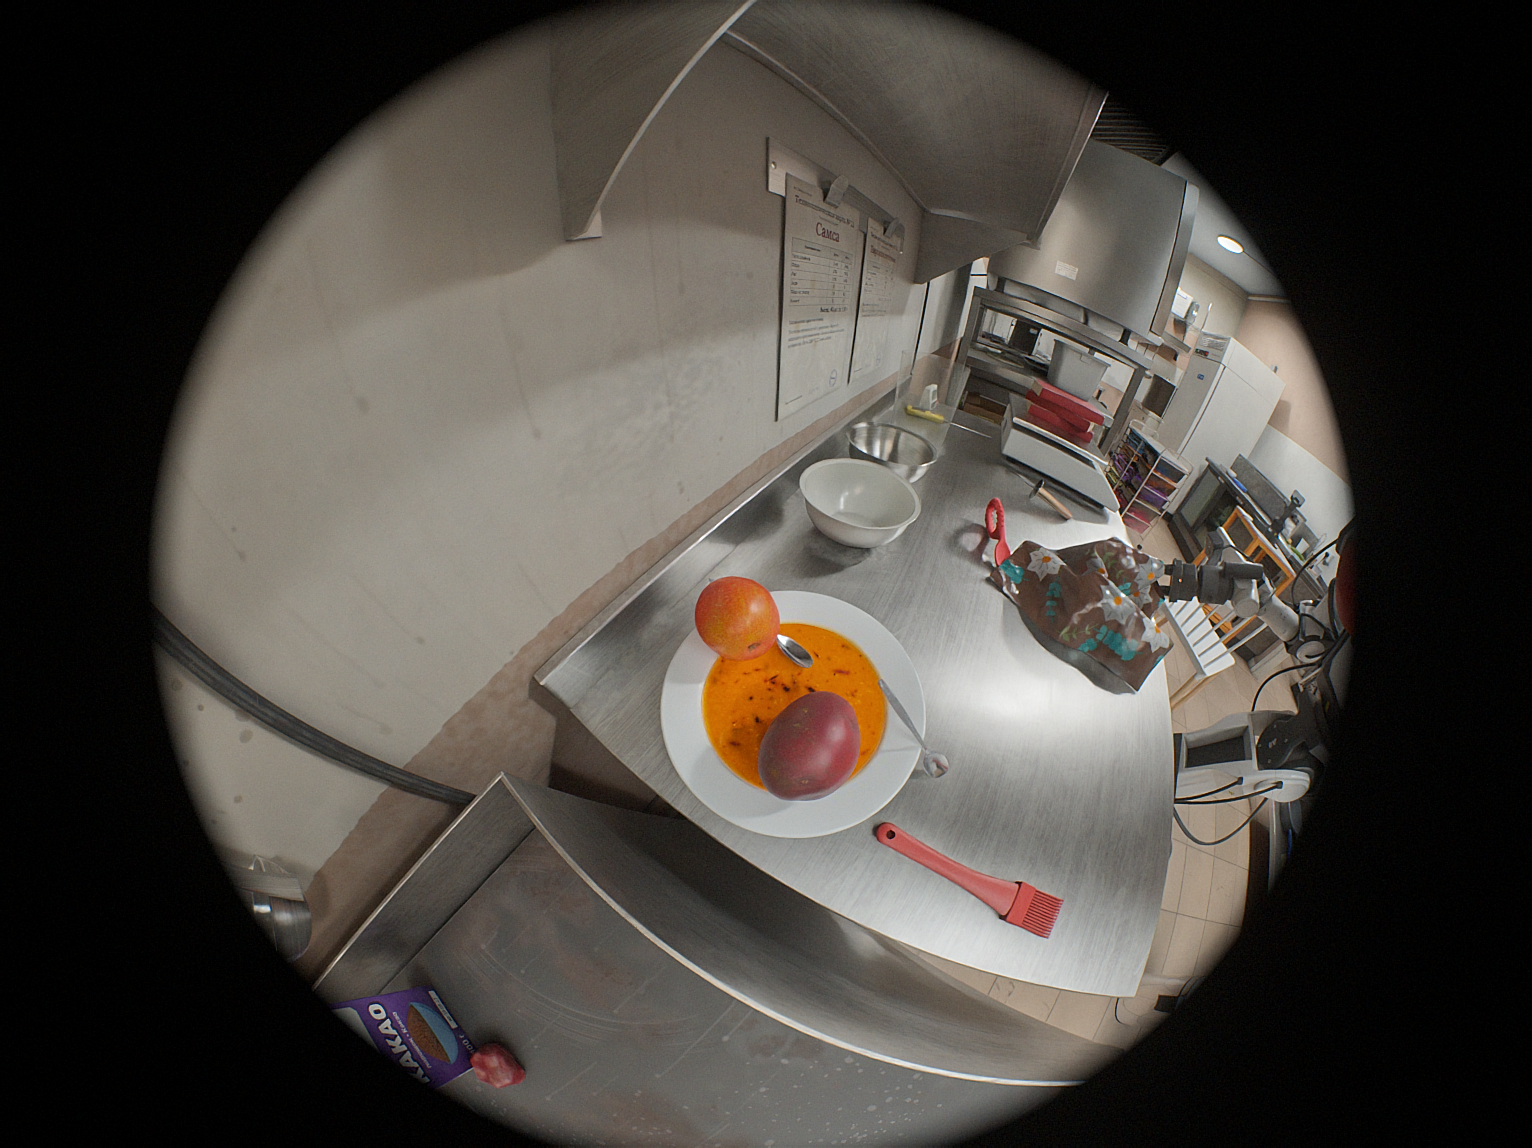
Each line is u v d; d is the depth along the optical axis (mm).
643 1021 112
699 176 144
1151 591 314
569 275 136
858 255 364
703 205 165
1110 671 295
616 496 260
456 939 123
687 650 303
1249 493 976
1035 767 238
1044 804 212
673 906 171
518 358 143
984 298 952
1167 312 449
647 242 157
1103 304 628
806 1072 82
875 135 191
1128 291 520
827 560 425
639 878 184
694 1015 120
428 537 143
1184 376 1475
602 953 149
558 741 316
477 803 153
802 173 198
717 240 196
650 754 268
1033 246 659
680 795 245
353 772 116
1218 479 1275
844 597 386
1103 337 718
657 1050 94
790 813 214
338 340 58
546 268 122
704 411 298
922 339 905
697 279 207
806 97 127
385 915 80
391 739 144
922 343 927
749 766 246
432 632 162
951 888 180
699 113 101
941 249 507
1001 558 417
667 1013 119
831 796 224
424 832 176
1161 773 192
